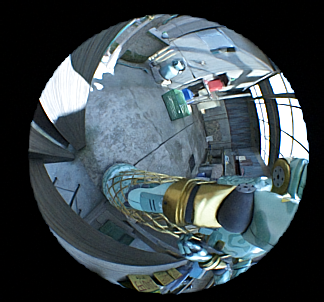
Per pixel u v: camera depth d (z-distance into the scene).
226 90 2.200
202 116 3.360
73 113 0.087
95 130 0.535
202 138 3.110
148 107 1.034
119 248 0.106
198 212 0.068
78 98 0.066
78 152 0.415
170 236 0.529
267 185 0.131
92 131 0.513
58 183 0.229
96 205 0.473
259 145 2.219
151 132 1.071
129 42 0.235
